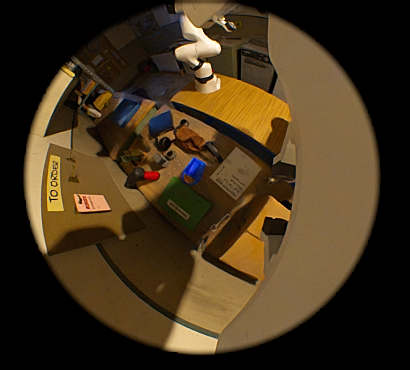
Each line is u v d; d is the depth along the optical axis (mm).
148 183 557
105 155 556
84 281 57
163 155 559
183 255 360
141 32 880
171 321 86
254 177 460
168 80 1820
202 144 471
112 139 606
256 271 262
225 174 486
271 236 53
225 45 713
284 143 52
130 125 577
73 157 247
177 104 724
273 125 540
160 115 560
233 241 313
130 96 653
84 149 375
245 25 457
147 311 87
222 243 399
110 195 329
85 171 279
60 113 266
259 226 288
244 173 470
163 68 1742
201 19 61
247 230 294
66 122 307
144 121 632
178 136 495
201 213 464
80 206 152
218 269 380
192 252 412
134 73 2195
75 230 115
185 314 117
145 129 614
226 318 129
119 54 1227
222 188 482
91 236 145
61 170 160
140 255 234
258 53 617
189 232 484
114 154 575
